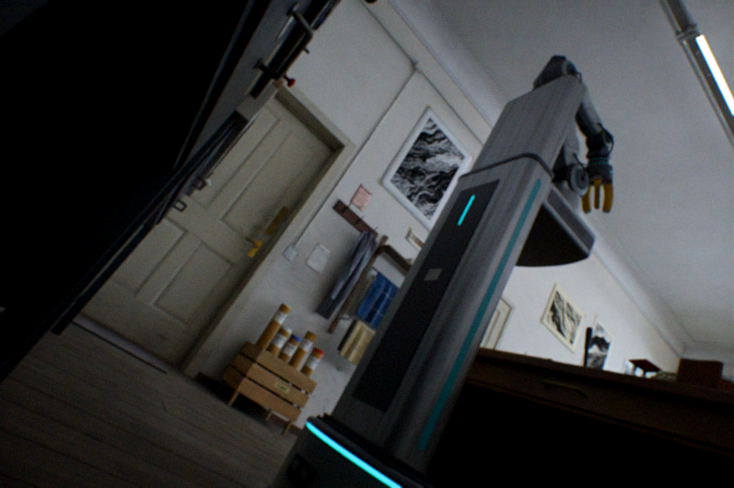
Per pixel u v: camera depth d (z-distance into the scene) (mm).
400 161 3742
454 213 1051
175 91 510
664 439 966
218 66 416
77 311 1549
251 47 431
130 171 772
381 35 3736
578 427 1352
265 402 2504
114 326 2616
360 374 912
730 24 2873
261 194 3196
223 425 1734
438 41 4043
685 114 3530
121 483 690
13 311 669
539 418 1518
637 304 5803
